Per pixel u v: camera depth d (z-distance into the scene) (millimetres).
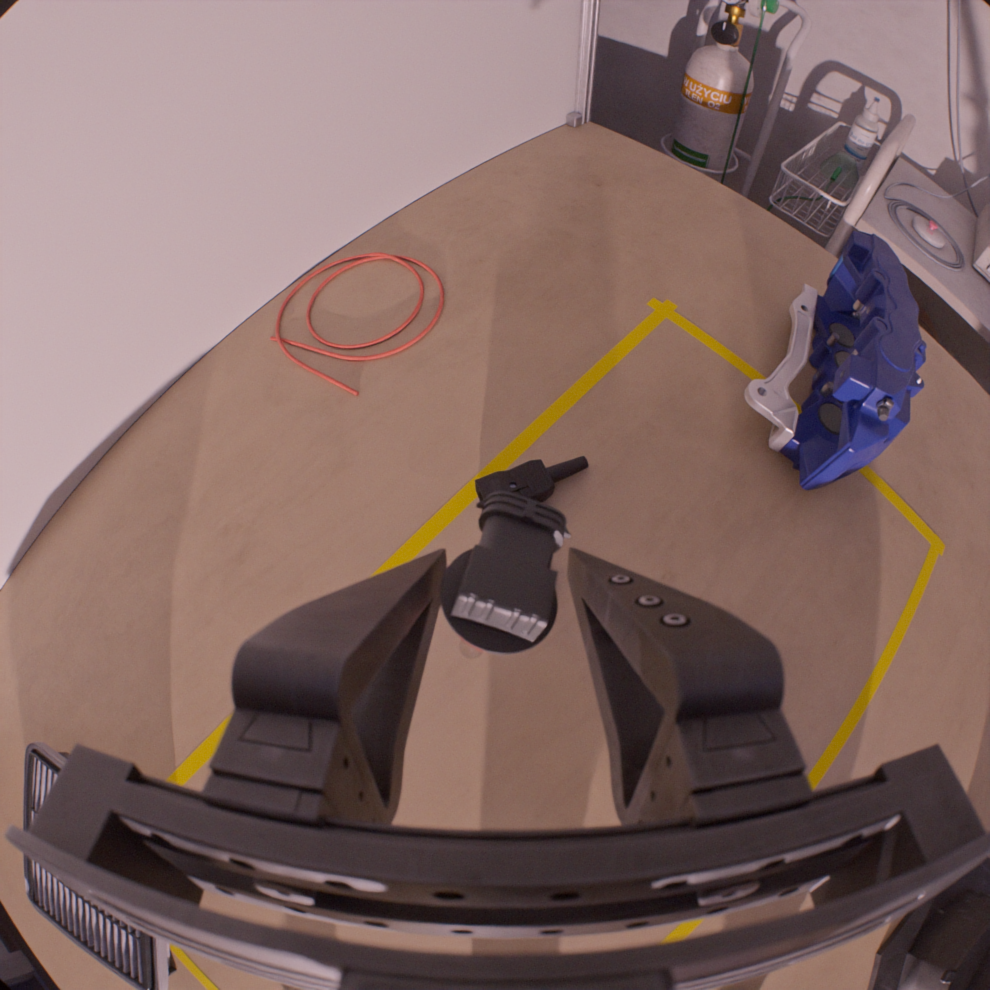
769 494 390
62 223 245
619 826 57
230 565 381
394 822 307
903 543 367
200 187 330
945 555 360
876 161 460
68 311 301
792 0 554
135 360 396
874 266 319
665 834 55
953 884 227
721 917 265
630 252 496
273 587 374
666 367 438
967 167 558
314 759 62
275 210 411
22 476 344
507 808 310
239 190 363
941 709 307
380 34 327
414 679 112
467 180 555
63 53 142
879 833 51
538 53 468
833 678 330
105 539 392
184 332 426
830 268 496
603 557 376
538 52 467
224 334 470
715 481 395
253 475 411
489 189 546
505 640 122
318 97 345
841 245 601
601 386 431
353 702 74
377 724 100
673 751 67
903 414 286
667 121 1087
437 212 531
